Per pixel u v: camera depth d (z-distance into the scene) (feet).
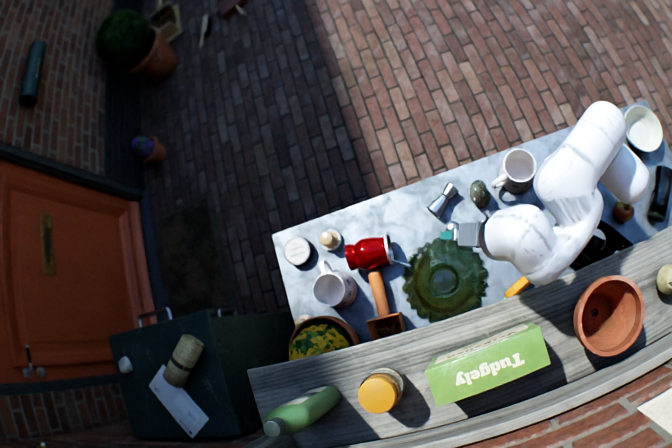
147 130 8.725
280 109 7.584
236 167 7.669
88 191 6.970
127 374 3.715
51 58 6.193
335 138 7.108
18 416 3.581
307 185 7.113
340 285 3.661
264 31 8.120
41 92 5.832
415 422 2.251
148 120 8.781
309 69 7.543
